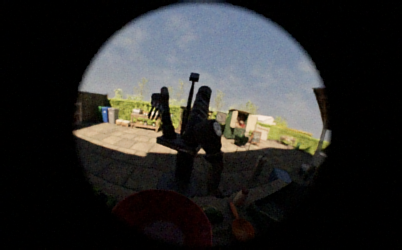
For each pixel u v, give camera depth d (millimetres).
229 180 1532
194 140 283
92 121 2672
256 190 417
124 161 1360
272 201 296
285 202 259
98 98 2909
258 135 4152
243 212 269
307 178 869
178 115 4830
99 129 2228
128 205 148
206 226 143
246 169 1978
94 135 1711
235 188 1308
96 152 1158
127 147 1892
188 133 286
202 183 1381
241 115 4998
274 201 292
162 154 2091
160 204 226
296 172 1665
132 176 1095
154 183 1132
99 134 1907
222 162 243
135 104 4238
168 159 1939
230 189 1282
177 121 4981
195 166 1886
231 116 4425
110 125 3005
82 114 1969
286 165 2168
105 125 2807
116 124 3214
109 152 1395
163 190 238
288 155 3145
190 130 285
